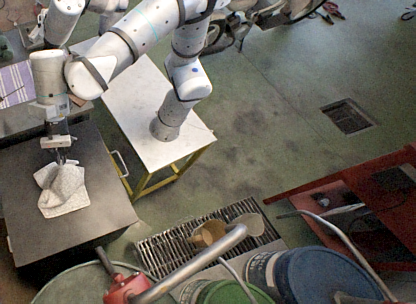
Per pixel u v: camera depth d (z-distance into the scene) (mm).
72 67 595
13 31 1402
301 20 2493
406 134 1905
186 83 889
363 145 1883
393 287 1257
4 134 1106
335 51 2294
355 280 970
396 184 993
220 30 2124
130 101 1359
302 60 2271
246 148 1921
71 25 776
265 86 2168
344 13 2497
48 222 971
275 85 2166
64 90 733
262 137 1955
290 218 1681
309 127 1972
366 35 2355
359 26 2409
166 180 1707
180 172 1660
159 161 1197
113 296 564
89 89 604
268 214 1700
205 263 486
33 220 977
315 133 1946
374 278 806
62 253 1094
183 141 1237
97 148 1099
